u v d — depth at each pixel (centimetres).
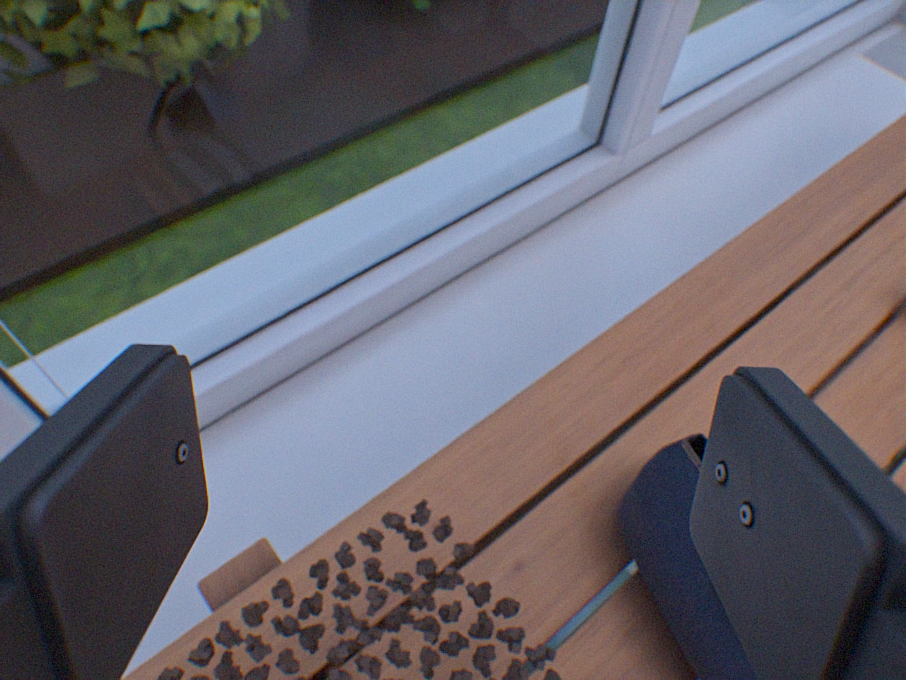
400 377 67.3
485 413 65.6
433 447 63.1
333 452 62.2
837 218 53.0
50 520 6.2
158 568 8.6
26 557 6.1
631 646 33.6
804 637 7.0
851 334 46.3
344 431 63.5
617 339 44.7
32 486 6.2
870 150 58.4
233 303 71.5
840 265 50.0
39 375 65.6
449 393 66.6
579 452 39.7
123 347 67.7
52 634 6.5
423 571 28.2
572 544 36.5
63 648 6.5
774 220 52.4
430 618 27.5
